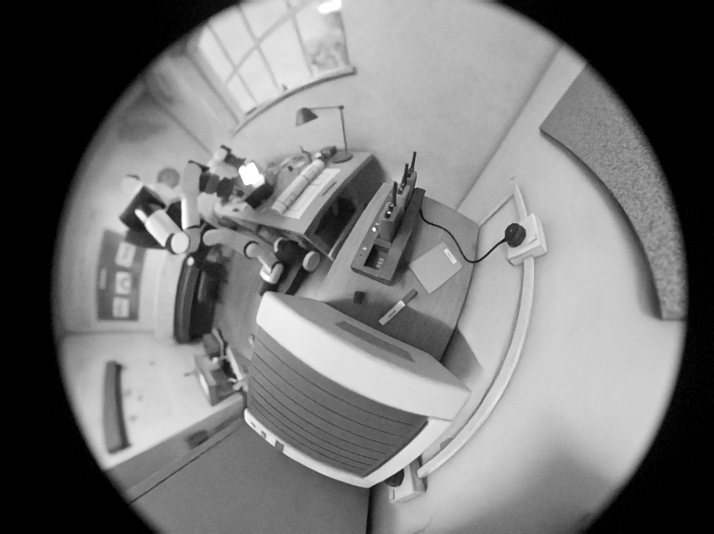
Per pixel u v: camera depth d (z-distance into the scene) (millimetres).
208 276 1028
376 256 336
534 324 100
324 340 142
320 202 518
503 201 210
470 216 482
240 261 1459
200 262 347
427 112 199
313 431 137
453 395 119
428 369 162
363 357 137
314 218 514
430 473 87
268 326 151
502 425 67
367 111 271
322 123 366
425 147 412
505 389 102
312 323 149
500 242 188
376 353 148
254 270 1394
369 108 250
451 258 333
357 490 103
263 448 125
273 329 150
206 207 783
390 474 100
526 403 56
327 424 138
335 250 1046
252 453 92
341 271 363
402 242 294
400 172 675
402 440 125
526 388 69
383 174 748
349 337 163
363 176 831
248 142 400
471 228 345
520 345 108
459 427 133
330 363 139
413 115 241
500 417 79
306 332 145
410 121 282
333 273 364
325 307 289
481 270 312
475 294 310
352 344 145
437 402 120
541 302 94
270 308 154
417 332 326
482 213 361
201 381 560
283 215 533
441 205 364
